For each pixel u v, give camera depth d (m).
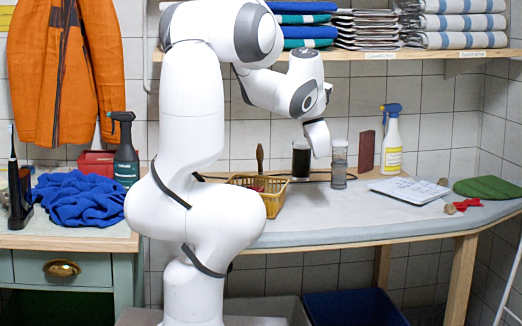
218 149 0.814
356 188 1.516
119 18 1.776
